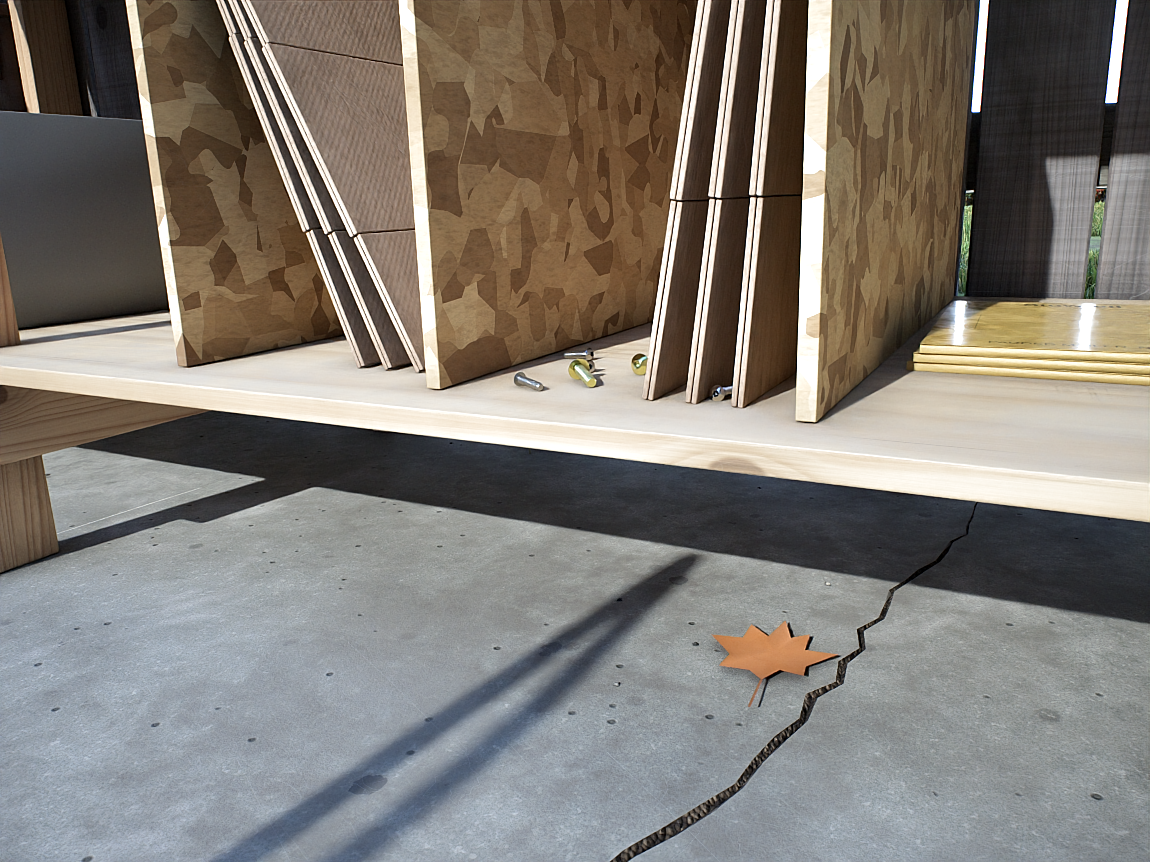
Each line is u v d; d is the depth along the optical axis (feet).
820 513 3.354
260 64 2.271
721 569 2.881
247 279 2.601
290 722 2.100
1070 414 1.667
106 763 1.965
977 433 1.558
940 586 2.709
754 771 1.879
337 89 2.400
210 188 2.462
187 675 2.327
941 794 1.780
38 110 5.490
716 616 2.561
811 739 1.972
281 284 2.715
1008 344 2.019
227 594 2.810
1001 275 3.465
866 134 1.795
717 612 2.585
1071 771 1.837
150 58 2.269
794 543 3.075
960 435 1.549
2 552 3.024
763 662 2.279
